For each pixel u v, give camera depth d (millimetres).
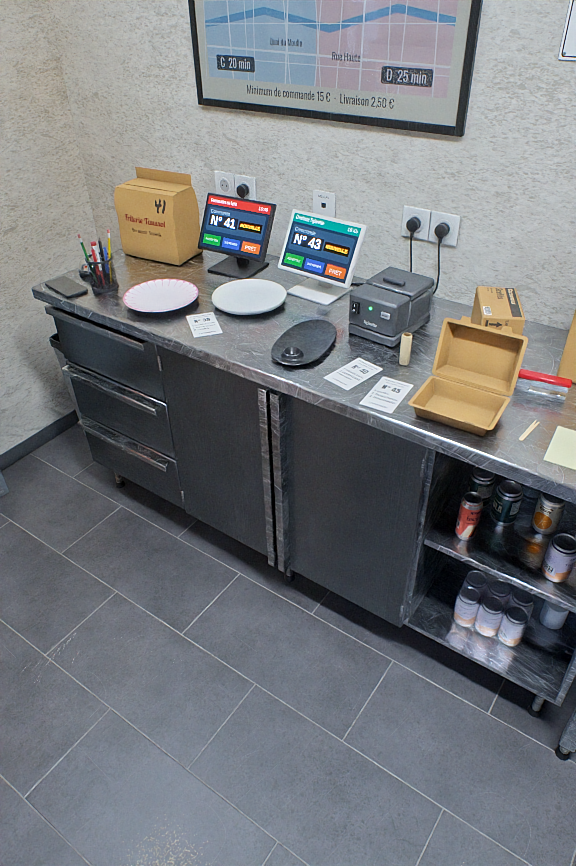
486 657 1708
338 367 1531
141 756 1682
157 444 2070
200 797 1596
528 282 1658
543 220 1555
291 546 1913
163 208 1952
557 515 1556
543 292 1648
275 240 2084
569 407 1377
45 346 2607
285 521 1830
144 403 1939
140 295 1851
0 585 2154
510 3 1359
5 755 1691
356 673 1862
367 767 1646
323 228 1775
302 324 1689
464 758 1658
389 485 1520
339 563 1812
